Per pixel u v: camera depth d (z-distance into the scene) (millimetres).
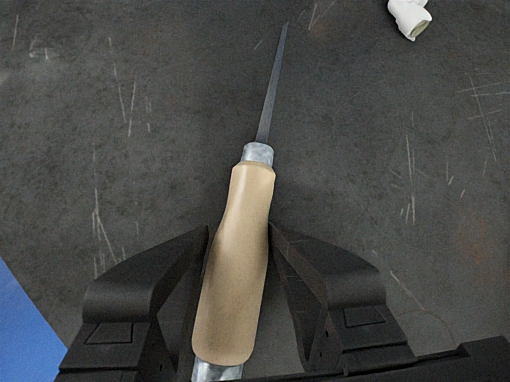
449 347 151
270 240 141
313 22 208
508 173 189
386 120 189
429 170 182
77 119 166
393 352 59
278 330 145
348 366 56
